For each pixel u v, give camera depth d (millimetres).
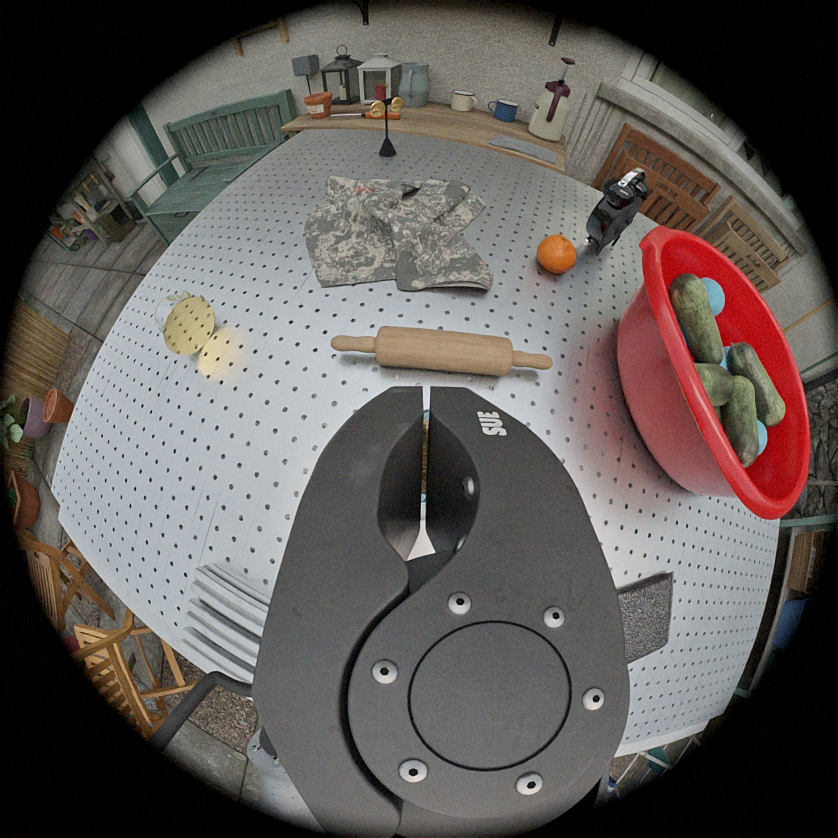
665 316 197
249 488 270
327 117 695
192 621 196
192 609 200
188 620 196
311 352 316
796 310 691
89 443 261
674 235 242
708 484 224
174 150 981
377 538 51
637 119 539
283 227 376
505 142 655
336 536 51
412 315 336
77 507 231
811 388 865
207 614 202
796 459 187
